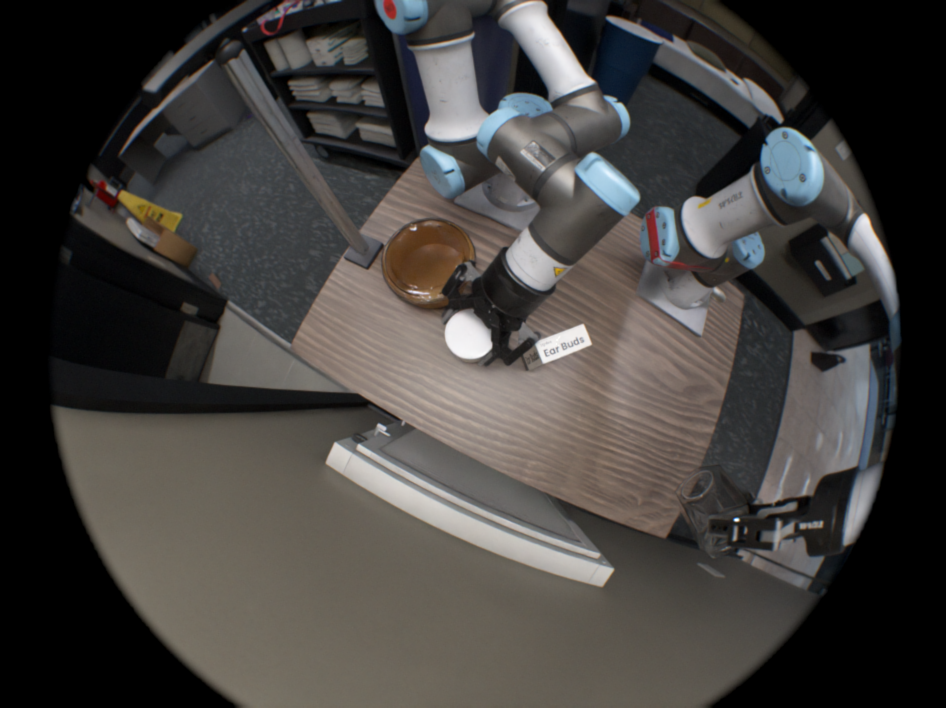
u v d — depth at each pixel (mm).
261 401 484
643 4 1152
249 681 55
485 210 530
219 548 155
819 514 86
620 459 468
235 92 1396
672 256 339
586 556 450
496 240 531
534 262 270
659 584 481
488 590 313
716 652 180
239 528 196
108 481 94
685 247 315
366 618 184
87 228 305
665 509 450
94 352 495
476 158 338
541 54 203
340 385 1247
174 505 153
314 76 843
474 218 538
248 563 165
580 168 207
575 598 354
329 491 376
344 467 455
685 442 471
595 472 465
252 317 1301
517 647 211
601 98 222
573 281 519
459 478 602
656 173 1460
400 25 161
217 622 87
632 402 484
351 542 290
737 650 161
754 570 735
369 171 1437
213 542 156
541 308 510
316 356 496
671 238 322
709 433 473
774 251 987
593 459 469
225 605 107
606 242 533
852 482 64
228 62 101
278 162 1475
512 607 289
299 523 267
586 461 469
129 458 141
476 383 490
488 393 487
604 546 676
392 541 338
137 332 741
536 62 216
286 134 224
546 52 199
